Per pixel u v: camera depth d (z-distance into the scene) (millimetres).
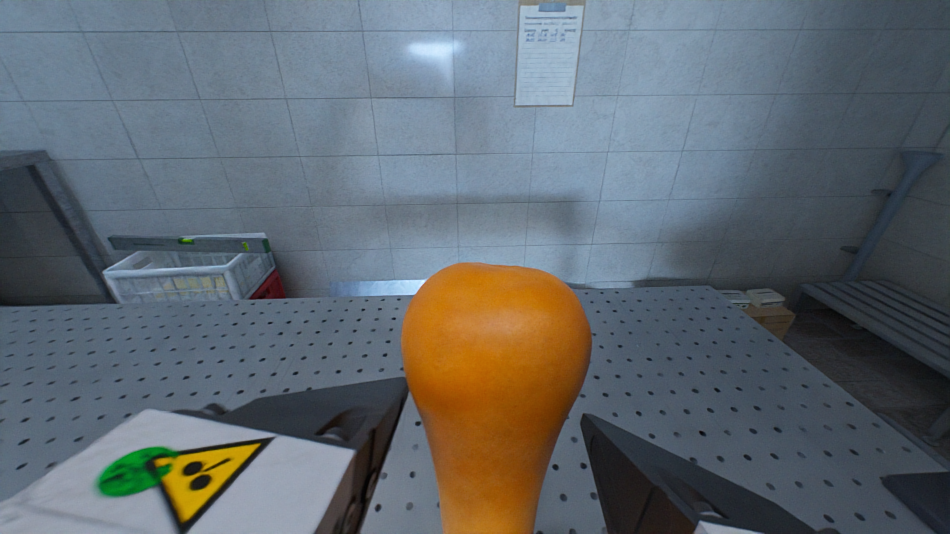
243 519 50
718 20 1158
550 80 1214
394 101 1235
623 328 473
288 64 1169
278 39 1136
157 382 393
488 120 1277
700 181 1419
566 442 323
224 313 511
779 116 1311
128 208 1379
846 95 1284
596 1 1120
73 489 50
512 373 92
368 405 94
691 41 1184
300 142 1287
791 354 426
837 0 1145
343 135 1282
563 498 285
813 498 278
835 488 285
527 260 1561
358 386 109
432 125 1278
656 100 1267
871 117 1326
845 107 1304
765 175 1418
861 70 1247
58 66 1146
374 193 1390
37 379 398
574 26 1142
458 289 105
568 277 1612
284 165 1324
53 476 51
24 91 1176
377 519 267
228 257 1497
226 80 1184
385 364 415
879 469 299
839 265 1641
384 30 1135
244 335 471
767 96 1276
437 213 1440
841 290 1462
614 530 94
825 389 377
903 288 1452
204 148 1285
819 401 363
